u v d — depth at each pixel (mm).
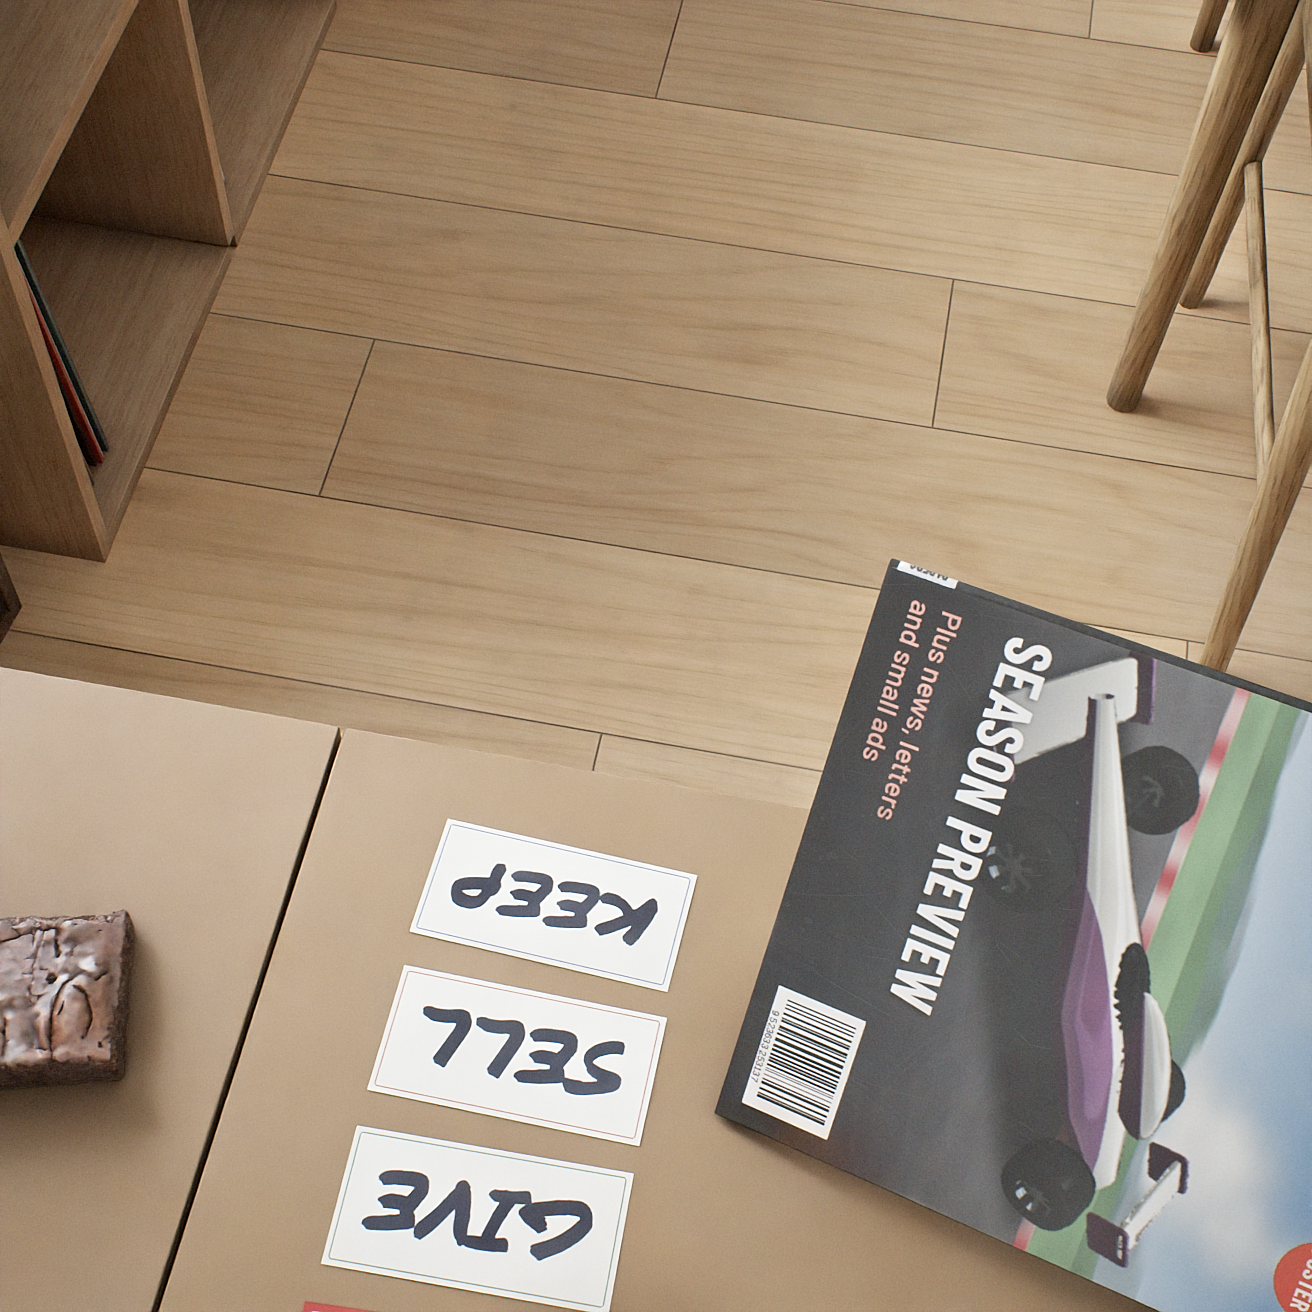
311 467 1829
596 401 1880
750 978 759
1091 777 662
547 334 1925
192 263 1940
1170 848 656
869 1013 700
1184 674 647
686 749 1674
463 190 2029
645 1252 701
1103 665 656
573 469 1835
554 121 2087
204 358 1897
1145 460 1857
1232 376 1916
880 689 684
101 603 1741
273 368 1893
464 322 1930
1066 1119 680
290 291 1947
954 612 672
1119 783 659
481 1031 744
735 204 2027
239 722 815
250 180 2004
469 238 1992
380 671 1709
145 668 1705
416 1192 710
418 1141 721
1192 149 1630
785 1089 715
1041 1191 686
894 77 2138
